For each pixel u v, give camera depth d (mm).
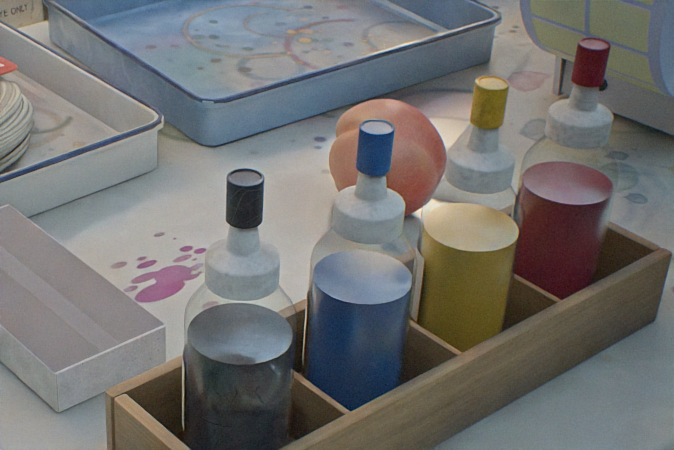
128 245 863
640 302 765
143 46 1123
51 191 892
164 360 752
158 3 1198
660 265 759
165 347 747
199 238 870
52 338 729
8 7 2745
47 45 1135
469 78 1078
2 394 732
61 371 704
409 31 1149
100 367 721
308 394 665
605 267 797
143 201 911
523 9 913
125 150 919
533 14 909
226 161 959
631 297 755
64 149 967
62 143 975
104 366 723
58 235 874
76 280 778
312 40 1132
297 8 1194
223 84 1060
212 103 952
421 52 1051
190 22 1167
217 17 1177
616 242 784
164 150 974
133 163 929
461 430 703
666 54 851
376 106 863
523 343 701
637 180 933
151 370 669
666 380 742
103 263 845
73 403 721
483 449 693
